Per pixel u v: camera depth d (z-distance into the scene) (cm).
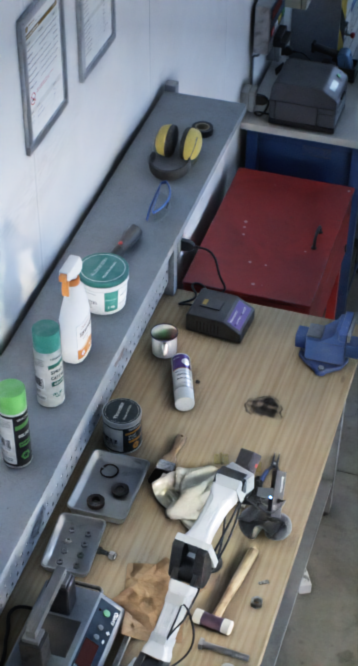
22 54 278.6
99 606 344.2
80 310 294.8
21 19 273.8
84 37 313.2
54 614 341.7
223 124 376.0
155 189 353.0
